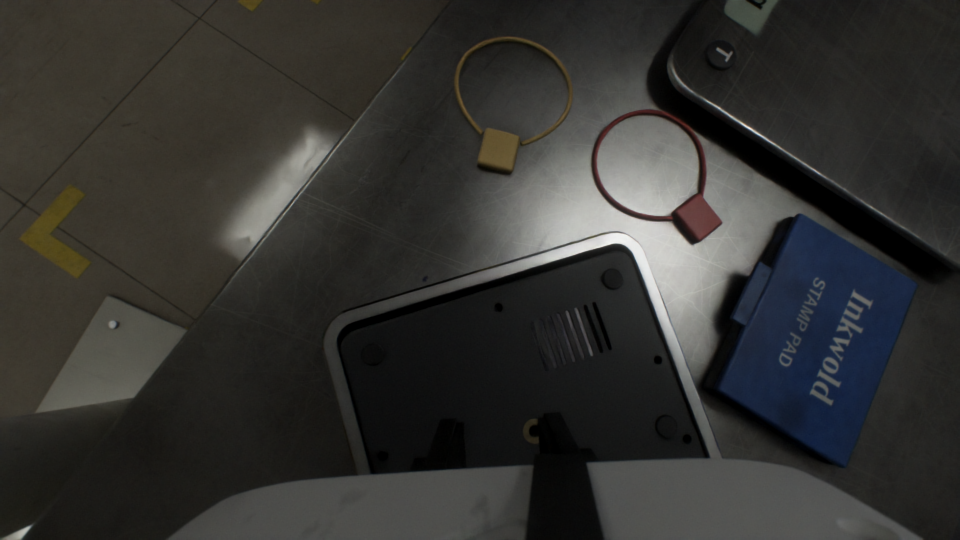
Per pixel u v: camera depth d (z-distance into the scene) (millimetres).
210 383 229
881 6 286
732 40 272
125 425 222
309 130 1192
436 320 203
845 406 243
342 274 244
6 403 1017
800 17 279
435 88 268
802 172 266
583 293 211
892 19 285
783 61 272
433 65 270
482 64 274
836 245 258
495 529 58
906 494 252
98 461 218
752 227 272
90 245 1091
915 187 266
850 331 250
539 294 209
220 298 236
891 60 280
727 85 266
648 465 75
